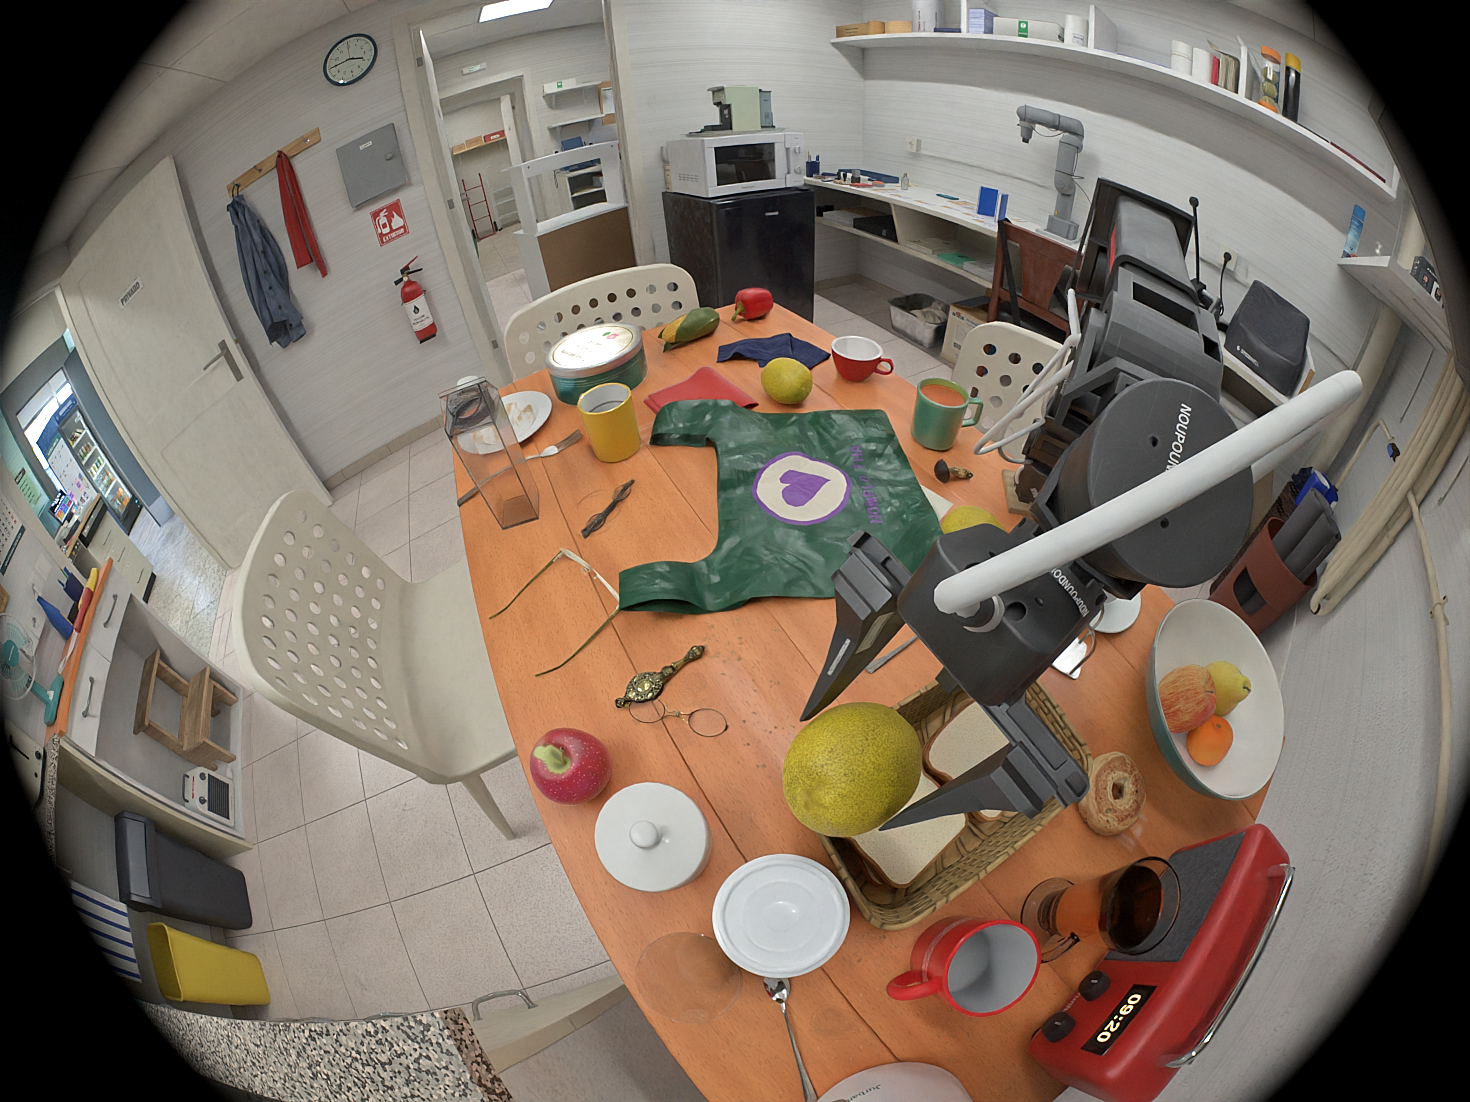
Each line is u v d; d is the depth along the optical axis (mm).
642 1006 263
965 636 118
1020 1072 173
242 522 1524
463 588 929
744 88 1405
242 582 443
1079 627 165
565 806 392
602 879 346
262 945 510
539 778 354
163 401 907
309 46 541
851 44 1705
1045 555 66
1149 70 657
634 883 293
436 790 1020
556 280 2328
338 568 693
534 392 845
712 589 549
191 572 1606
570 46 2649
